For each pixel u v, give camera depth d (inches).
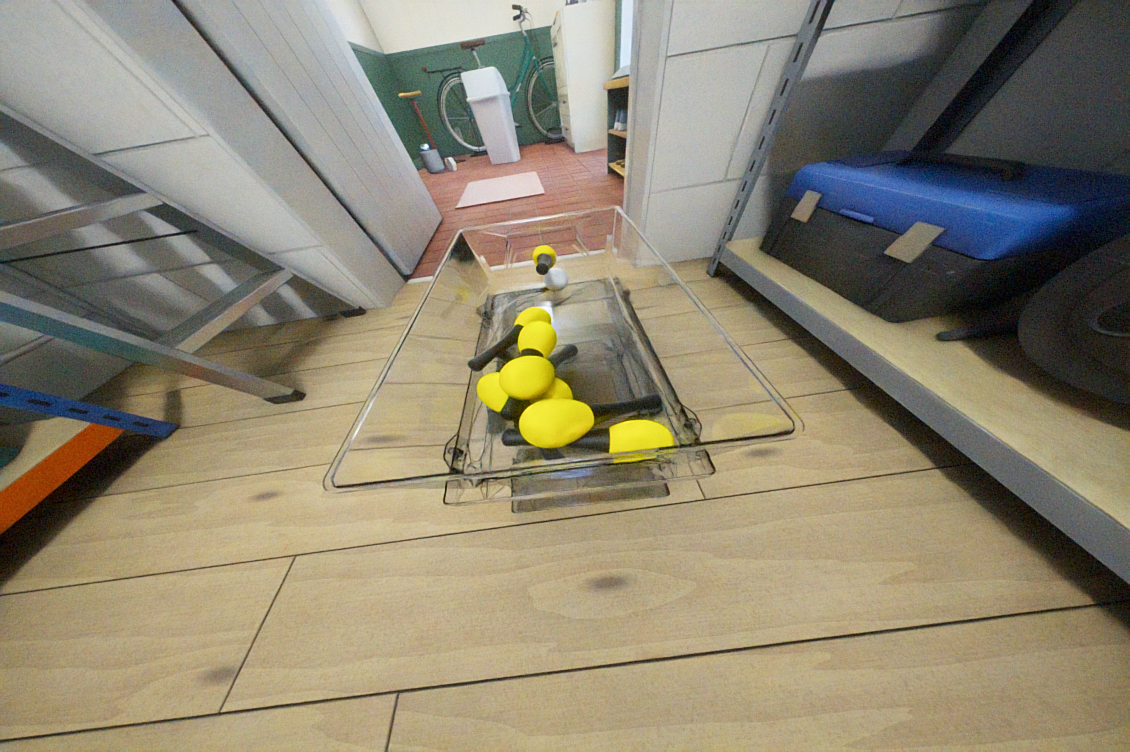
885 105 21.56
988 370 13.36
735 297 26.19
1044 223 10.72
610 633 11.09
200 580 14.27
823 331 17.75
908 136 22.47
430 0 100.05
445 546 14.03
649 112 20.68
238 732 10.39
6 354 22.57
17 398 16.34
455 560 13.54
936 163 15.00
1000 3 17.10
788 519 13.10
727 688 9.75
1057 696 8.84
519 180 76.55
